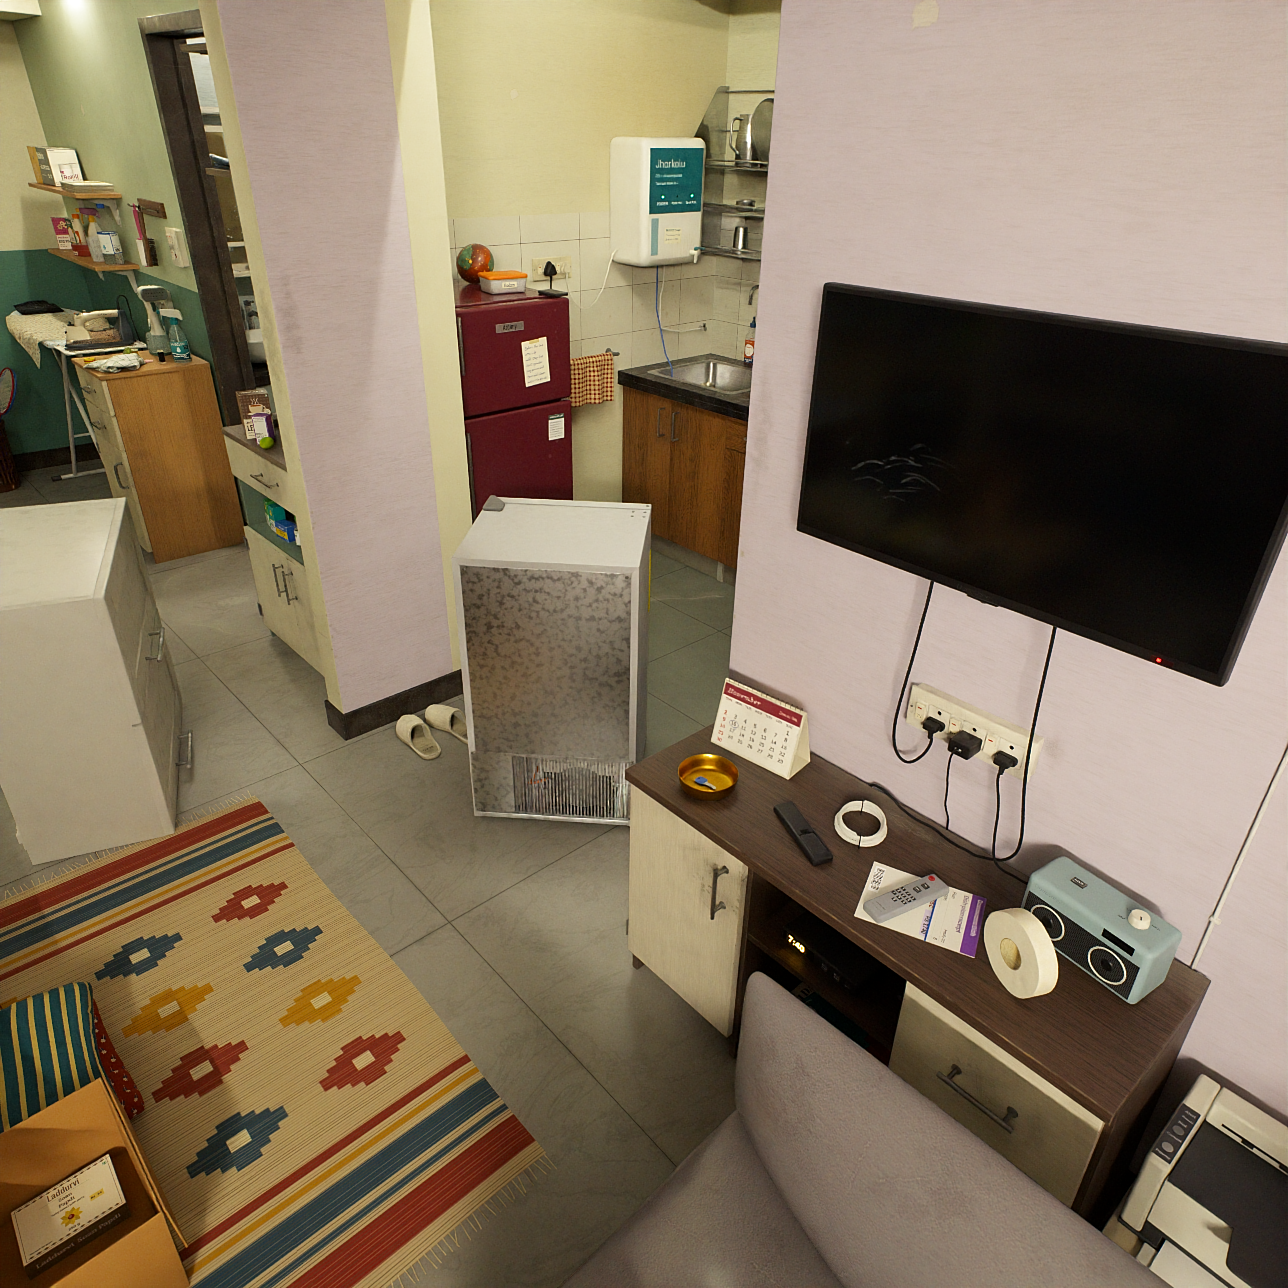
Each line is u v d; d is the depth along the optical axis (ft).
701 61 12.853
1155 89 3.901
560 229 12.332
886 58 4.693
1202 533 3.898
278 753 9.908
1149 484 3.990
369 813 9.065
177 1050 6.740
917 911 5.282
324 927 7.762
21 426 17.322
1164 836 4.895
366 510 9.266
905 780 6.104
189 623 12.439
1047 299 4.470
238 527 14.700
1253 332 3.906
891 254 4.996
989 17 4.284
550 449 11.065
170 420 13.452
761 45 12.661
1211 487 3.819
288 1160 6.044
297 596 10.717
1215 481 3.801
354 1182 5.923
